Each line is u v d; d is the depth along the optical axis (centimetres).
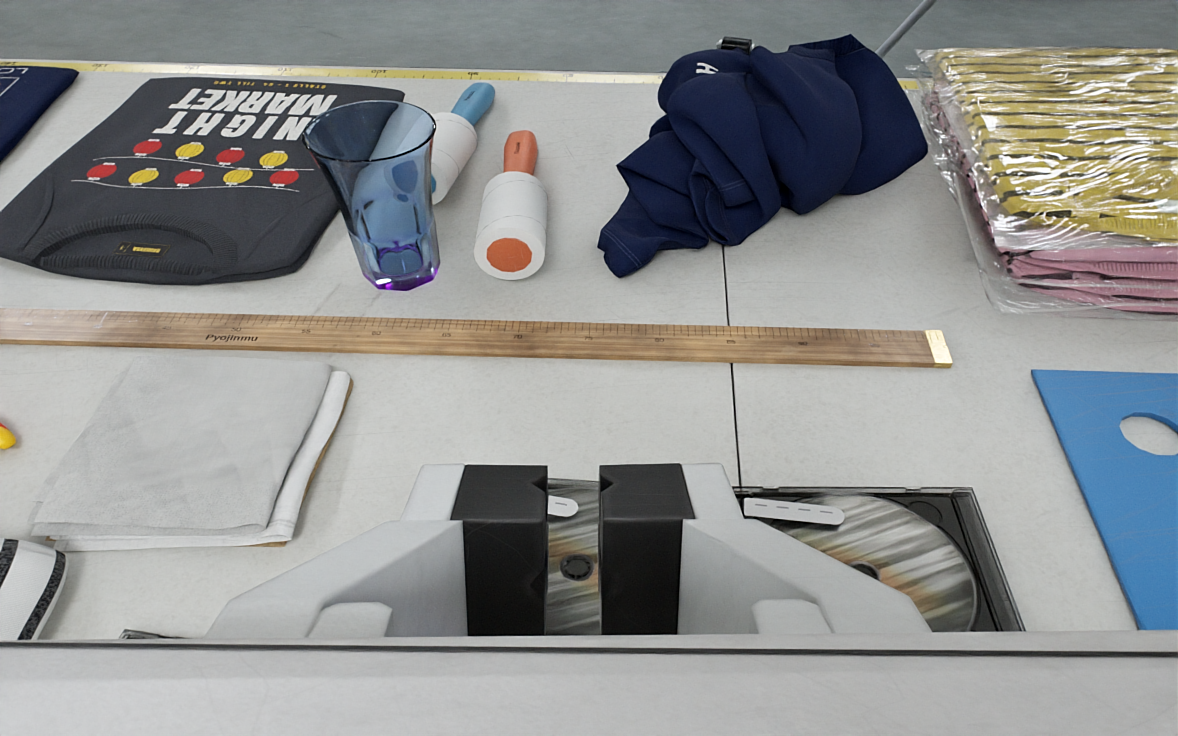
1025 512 54.1
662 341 64.5
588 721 5.2
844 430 59.0
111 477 54.3
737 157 70.8
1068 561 51.6
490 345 64.1
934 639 6.1
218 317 66.3
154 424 57.5
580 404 60.7
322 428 57.4
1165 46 290.5
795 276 71.1
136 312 66.7
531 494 9.9
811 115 70.2
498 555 9.4
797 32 297.9
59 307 67.9
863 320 67.2
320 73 96.9
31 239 72.1
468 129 80.4
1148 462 56.1
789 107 70.7
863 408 60.5
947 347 65.0
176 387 59.9
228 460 55.3
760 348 64.0
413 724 5.1
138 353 64.2
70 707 5.2
